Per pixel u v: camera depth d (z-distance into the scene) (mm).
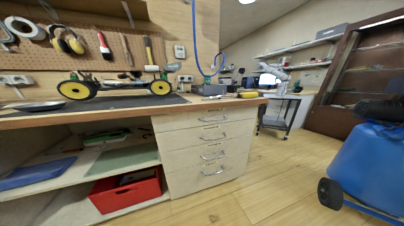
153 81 508
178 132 472
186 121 464
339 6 1408
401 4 1067
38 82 734
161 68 919
